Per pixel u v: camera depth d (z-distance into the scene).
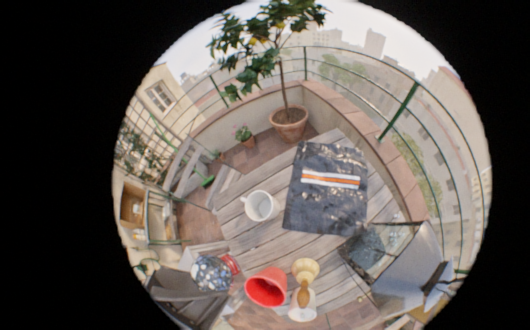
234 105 0.849
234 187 0.335
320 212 0.291
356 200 0.295
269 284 0.218
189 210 1.035
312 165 0.338
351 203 0.293
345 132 0.800
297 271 0.214
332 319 0.510
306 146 0.368
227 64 0.270
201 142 0.926
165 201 0.830
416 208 0.421
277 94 0.951
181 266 0.192
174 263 0.477
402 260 0.069
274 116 1.014
